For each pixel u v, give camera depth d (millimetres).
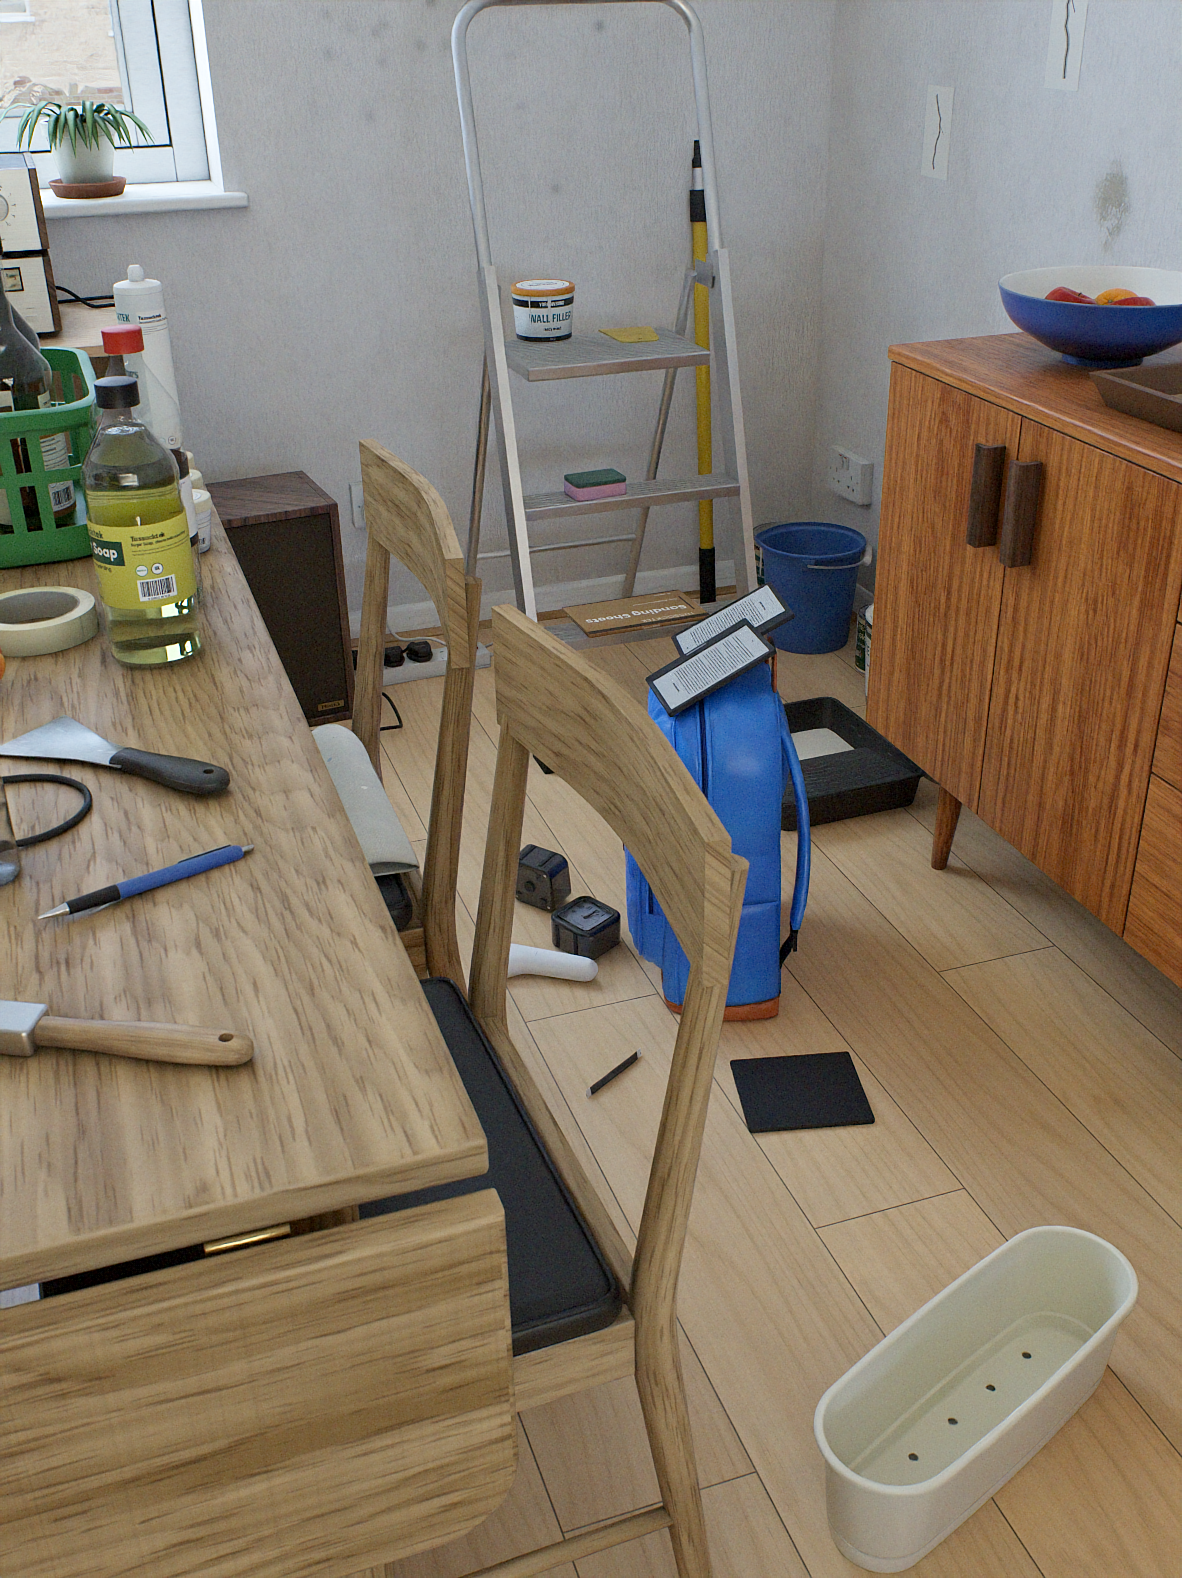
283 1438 767
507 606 1260
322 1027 842
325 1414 769
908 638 2263
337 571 2813
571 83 2932
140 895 965
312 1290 730
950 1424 1506
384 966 892
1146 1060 2002
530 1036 2068
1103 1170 1822
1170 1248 1711
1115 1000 2119
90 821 1050
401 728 2911
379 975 884
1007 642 2017
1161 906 1803
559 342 2772
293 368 2995
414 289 3005
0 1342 687
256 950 909
